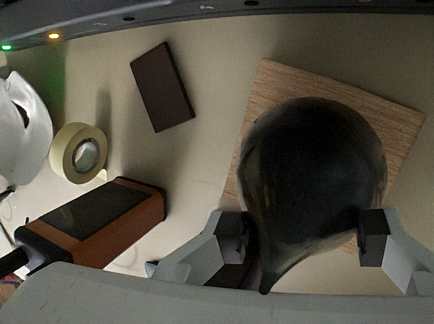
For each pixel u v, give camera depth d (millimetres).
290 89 161
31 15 184
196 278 108
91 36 237
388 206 173
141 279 87
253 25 177
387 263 92
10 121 332
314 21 161
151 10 149
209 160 222
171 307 74
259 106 172
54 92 281
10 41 210
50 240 162
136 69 219
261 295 72
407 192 165
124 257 308
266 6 143
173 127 227
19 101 289
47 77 279
